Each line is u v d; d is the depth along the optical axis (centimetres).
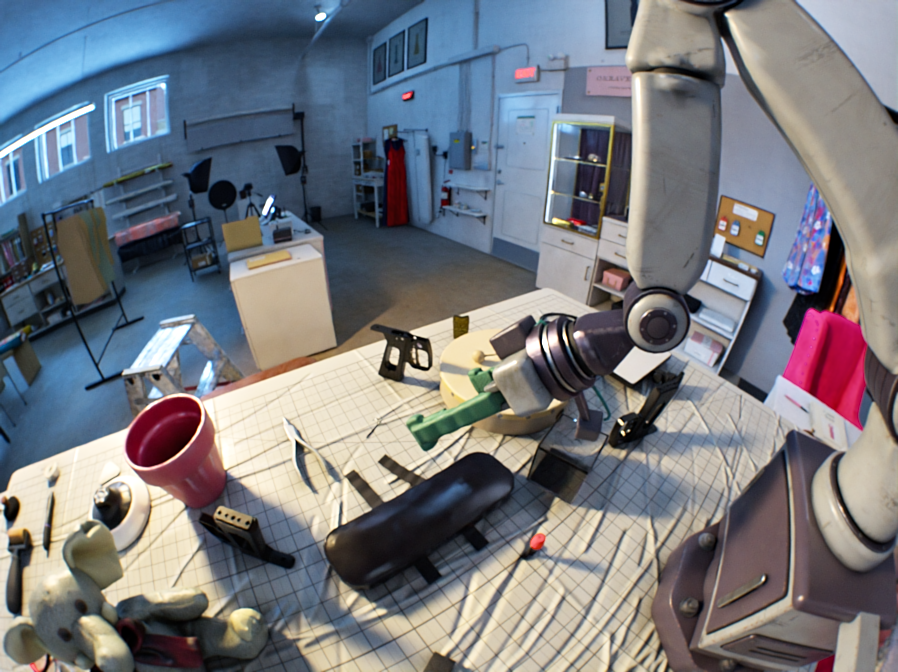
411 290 326.1
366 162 663.5
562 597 27.7
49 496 21.8
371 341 243.9
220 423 47.9
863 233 7.1
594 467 44.0
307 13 334.6
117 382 176.3
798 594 8.1
